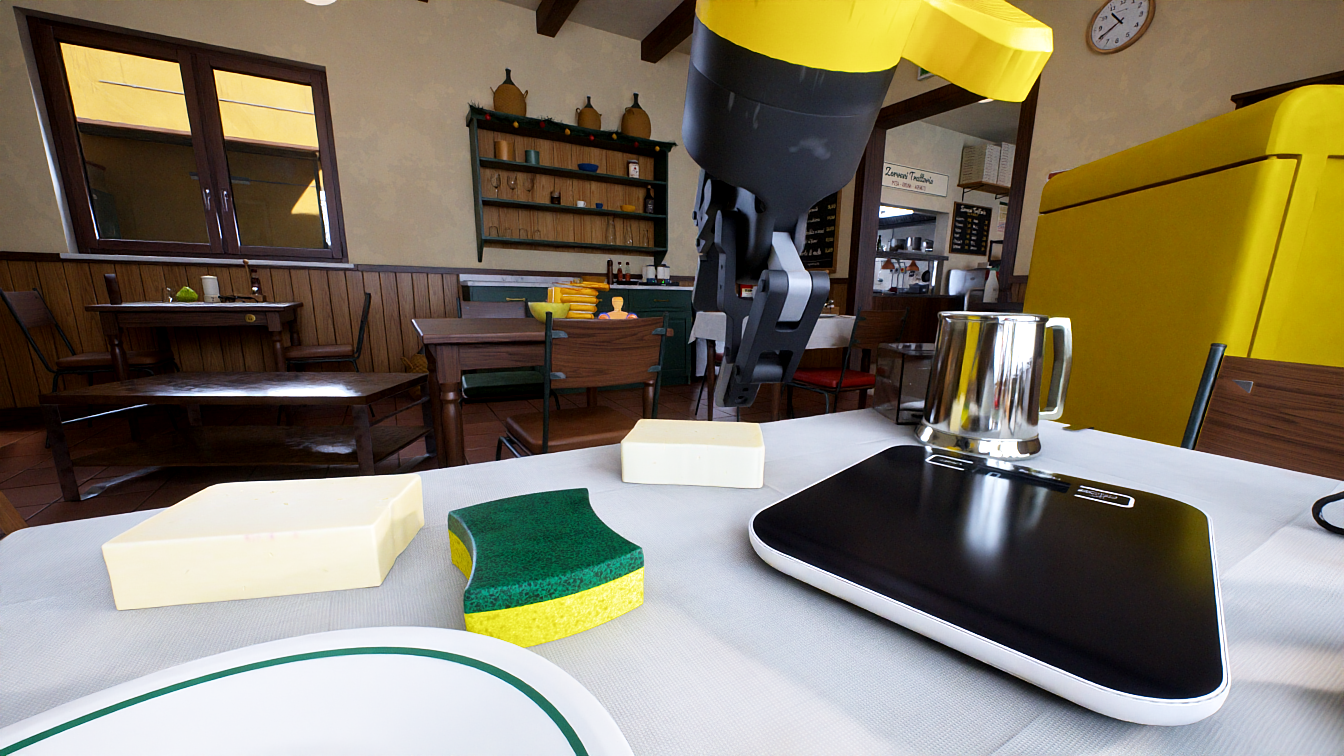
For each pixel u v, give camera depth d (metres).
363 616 0.214
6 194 2.956
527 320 2.159
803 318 0.203
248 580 0.222
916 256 6.900
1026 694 0.179
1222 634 0.184
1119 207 1.428
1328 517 0.332
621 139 4.359
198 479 2.349
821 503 0.292
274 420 3.381
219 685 0.156
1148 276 1.317
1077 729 0.165
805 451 0.448
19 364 3.100
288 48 3.447
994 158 6.966
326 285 3.788
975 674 0.188
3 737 0.134
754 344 0.210
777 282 0.189
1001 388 0.425
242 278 3.543
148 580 0.214
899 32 0.164
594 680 0.181
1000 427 0.430
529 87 4.230
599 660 0.191
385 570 0.241
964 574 0.220
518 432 1.595
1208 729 0.166
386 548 0.244
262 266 3.570
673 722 0.164
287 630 0.204
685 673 0.185
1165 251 1.269
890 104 4.217
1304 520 0.327
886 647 0.201
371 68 3.689
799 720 0.166
